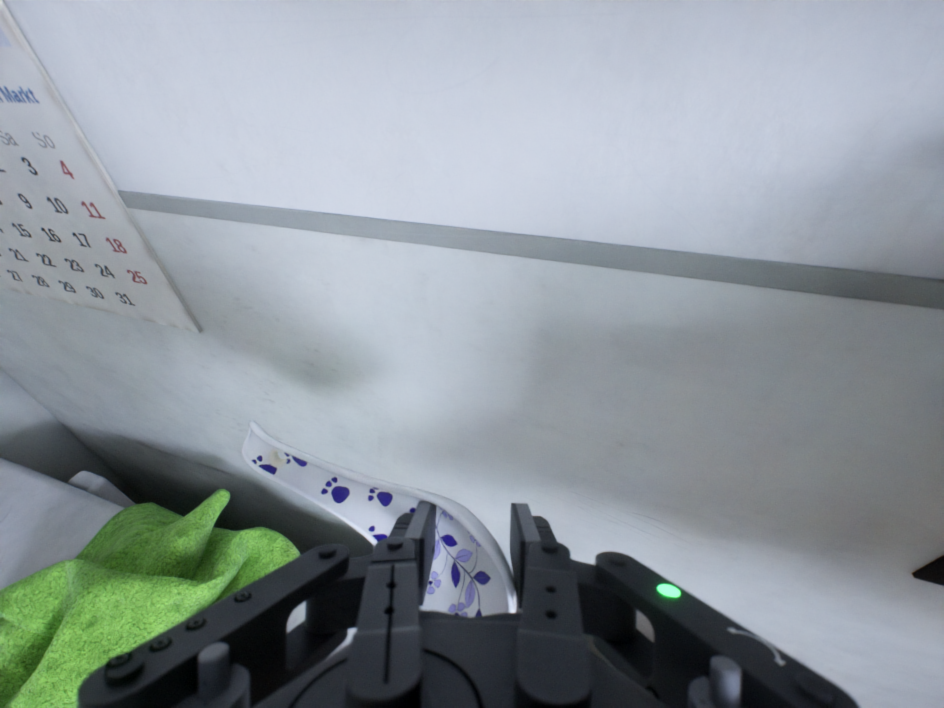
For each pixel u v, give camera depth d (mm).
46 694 300
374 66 177
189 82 211
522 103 167
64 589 366
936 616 283
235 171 238
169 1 188
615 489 311
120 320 400
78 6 204
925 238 152
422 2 156
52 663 309
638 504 314
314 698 66
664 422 251
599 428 274
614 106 157
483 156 186
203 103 216
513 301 230
